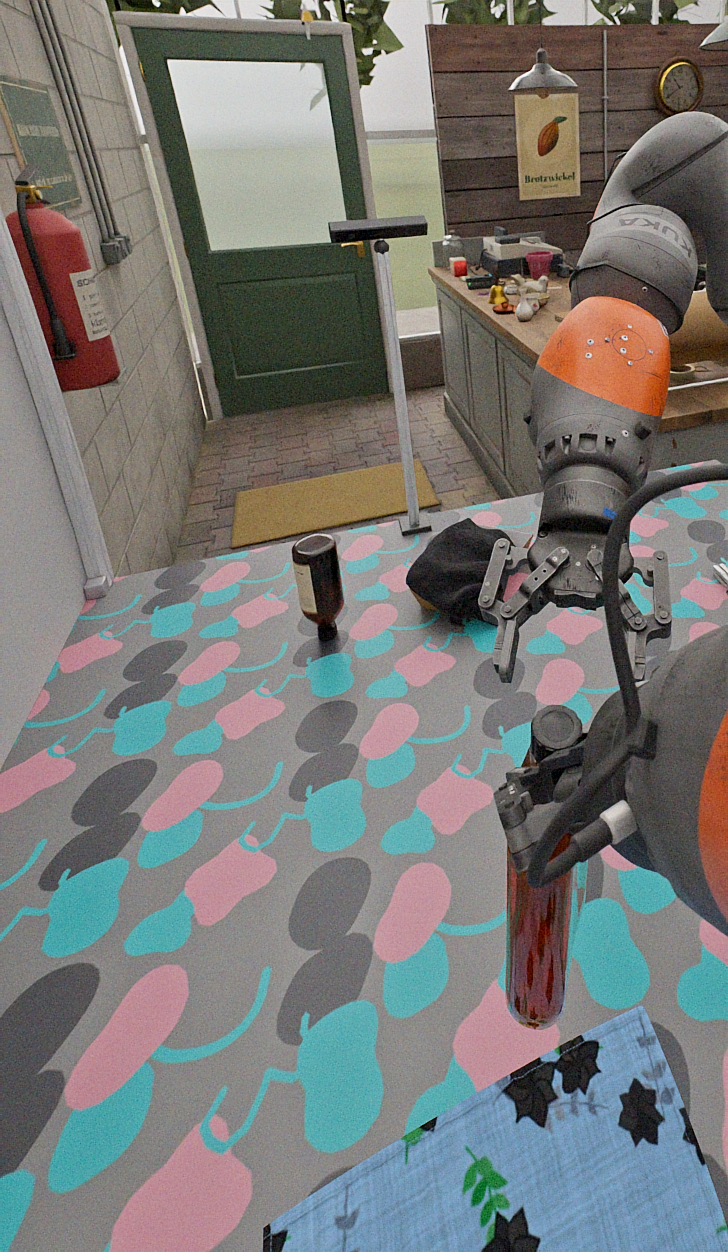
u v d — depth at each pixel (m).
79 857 0.870
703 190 0.900
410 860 0.830
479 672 1.093
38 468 1.206
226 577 1.365
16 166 2.068
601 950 0.739
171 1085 0.675
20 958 0.781
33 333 1.196
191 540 3.240
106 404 2.465
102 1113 0.666
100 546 1.334
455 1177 0.609
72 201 2.475
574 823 0.341
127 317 2.981
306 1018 0.706
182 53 4.009
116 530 2.354
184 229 4.253
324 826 0.875
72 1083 0.687
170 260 4.301
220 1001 0.725
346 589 1.308
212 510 3.503
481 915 0.773
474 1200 0.599
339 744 0.983
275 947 0.761
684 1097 0.644
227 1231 0.600
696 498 1.567
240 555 1.433
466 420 4.069
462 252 4.256
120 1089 0.678
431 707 1.034
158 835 0.884
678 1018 0.690
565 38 4.219
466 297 3.423
